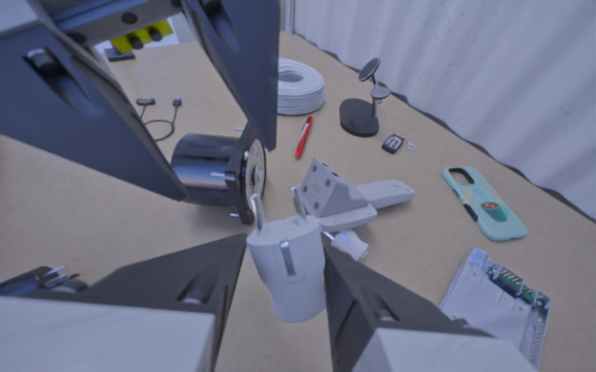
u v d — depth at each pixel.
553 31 0.349
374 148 0.459
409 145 0.471
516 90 0.415
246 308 0.255
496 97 0.438
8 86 0.065
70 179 0.336
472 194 0.391
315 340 0.243
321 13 0.708
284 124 0.477
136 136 0.080
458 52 0.464
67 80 0.072
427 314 0.071
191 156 0.261
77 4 0.077
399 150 0.464
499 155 0.472
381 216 0.355
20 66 0.065
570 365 0.255
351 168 0.416
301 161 0.413
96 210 0.309
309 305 0.095
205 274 0.070
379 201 0.332
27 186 0.321
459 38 0.451
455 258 0.323
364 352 0.060
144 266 0.066
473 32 0.433
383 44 0.585
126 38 0.105
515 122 0.438
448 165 0.451
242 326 0.244
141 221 0.306
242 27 0.084
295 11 0.783
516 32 0.388
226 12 0.081
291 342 0.240
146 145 0.084
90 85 0.072
